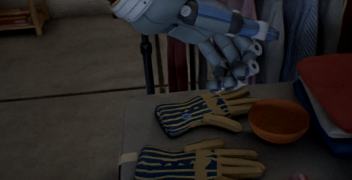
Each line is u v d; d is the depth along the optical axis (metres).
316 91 0.741
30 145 1.902
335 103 0.701
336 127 0.689
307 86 0.787
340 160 0.695
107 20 3.234
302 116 0.749
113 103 2.173
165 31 0.618
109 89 2.311
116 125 1.999
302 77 0.804
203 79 1.313
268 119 0.783
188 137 0.774
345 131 0.659
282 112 0.782
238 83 0.639
